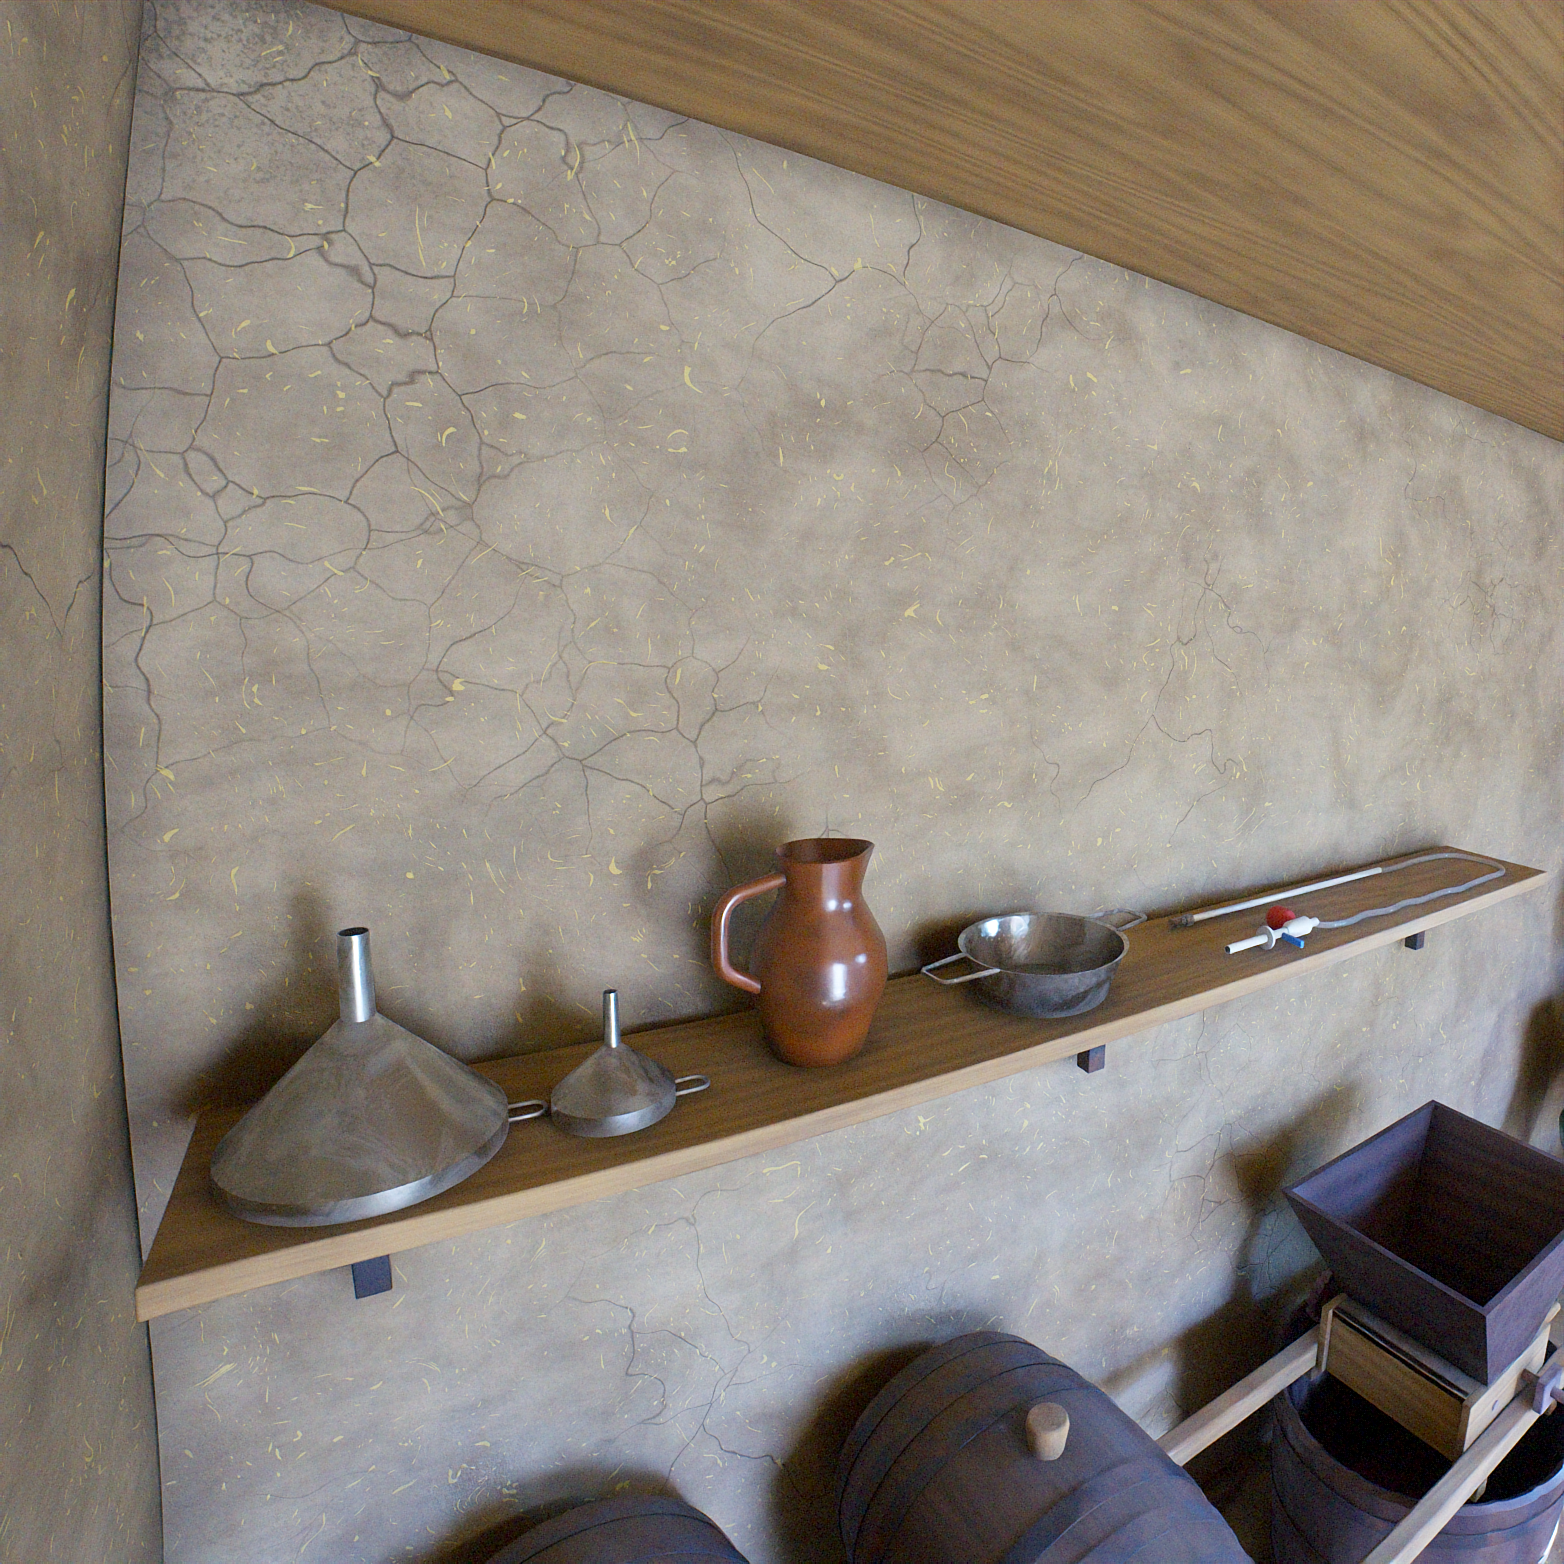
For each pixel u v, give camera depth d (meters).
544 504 0.818
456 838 0.785
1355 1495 1.226
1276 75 0.763
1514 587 2.127
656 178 0.855
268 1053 0.684
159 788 0.627
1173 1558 0.834
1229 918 1.412
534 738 0.827
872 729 1.073
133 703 0.612
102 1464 0.541
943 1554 0.845
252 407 0.652
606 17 0.690
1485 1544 1.182
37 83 0.443
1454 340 1.491
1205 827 1.479
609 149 0.822
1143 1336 1.480
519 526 0.805
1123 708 1.339
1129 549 1.323
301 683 0.694
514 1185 0.629
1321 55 0.727
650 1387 0.924
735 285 0.921
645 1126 0.731
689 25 0.707
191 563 0.633
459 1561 0.785
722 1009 0.970
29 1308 0.458
